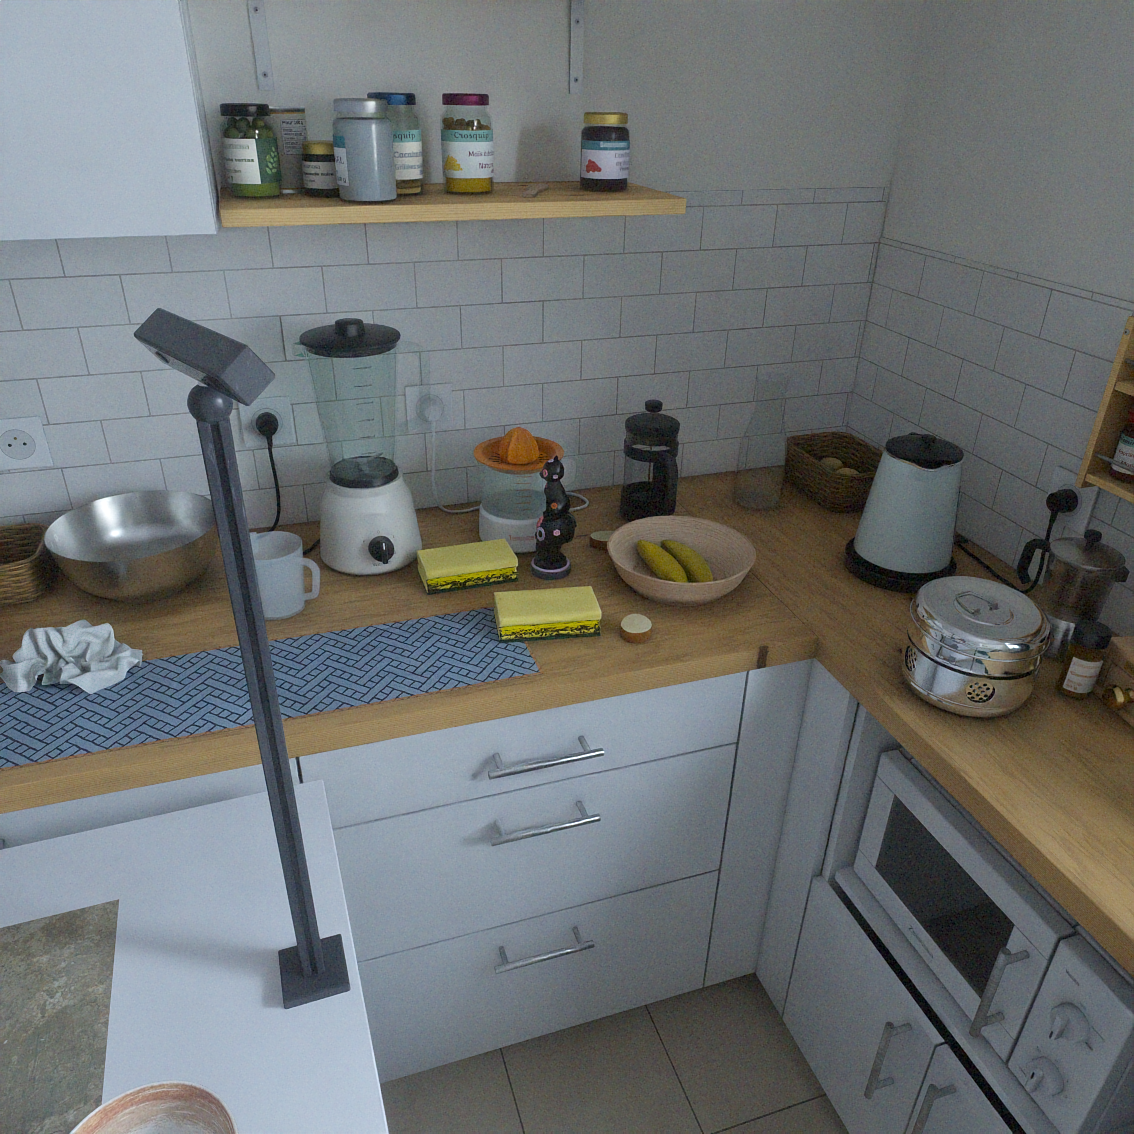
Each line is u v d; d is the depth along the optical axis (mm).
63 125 988
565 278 1583
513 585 1455
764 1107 1619
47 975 847
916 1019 1255
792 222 1669
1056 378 1396
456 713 1187
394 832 1280
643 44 1452
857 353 1850
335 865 970
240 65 1295
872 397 1832
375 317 1512
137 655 1245
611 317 1644
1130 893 923
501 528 1521
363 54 1336
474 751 1256
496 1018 1555
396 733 1171
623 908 1523
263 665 669
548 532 1441
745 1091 1644
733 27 1483
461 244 1500
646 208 1315
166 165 1036
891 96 1624
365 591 1431
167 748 1094
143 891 936
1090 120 1289
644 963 1616
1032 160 1393
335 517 1432
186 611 1369
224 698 1181
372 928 1357
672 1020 1765
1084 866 954
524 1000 1556
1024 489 1488
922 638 1166
